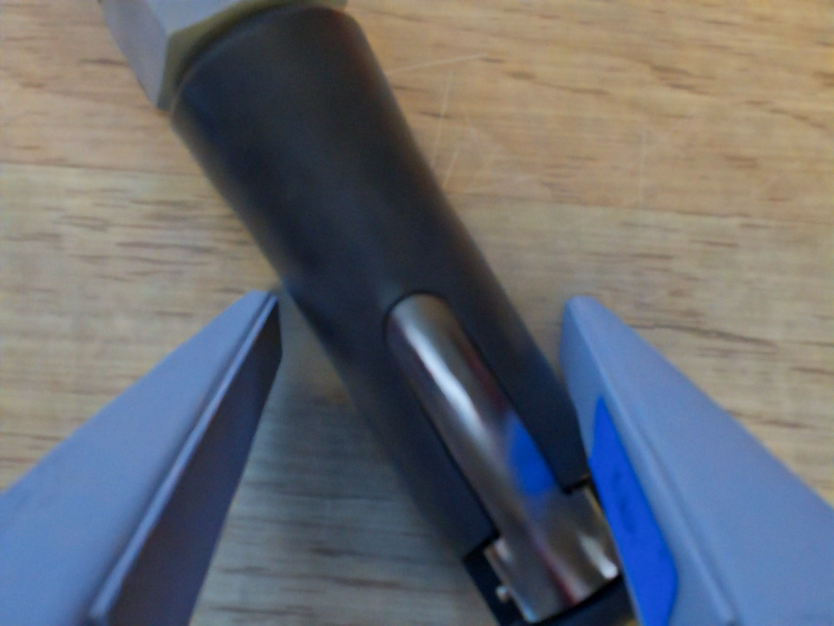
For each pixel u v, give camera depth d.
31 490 0.068
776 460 0.076
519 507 0.099
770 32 0.145
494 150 0.140
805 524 0.066
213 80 0.104
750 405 0.135
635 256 0.138
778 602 0.056
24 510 0.065
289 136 0.103
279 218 0.106
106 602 0.056
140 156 0.139
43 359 0.134
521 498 0.099
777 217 0.140
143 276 0.136
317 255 0.105
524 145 0.141
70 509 0.065
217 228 0.137
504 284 0.137
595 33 0.144
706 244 0.139
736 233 0.139
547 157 0.140
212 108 0.105
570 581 0.099
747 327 0.137
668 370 0.096
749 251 0.139
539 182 0.140
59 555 0.060
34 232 0.137
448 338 0.098
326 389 0.134
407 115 0.141
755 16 0.145
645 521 0.075
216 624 0.129
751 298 0.138
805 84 0.143
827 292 0.138
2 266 0.136
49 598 0.055
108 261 0.136
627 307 0.137
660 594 0.070
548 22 0.144
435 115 0.141
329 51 0.106
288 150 0.103
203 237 0.137
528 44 0.143
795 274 0.138
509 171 0.140
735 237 0.139
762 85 0.143
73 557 0.059
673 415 0.084
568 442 0.105
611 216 0.139
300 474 0.132
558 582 0.099
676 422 0.083
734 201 0.140
